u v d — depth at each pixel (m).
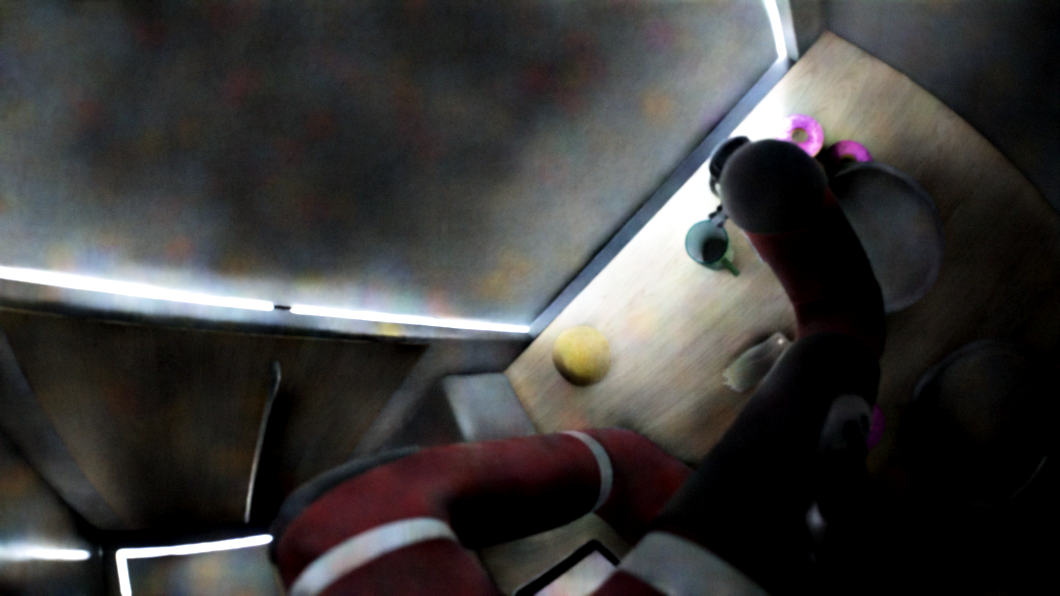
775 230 0.247
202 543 0.903
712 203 0.744
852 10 0.431
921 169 0.444
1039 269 0.268
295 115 0.354
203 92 0.266
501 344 0.954
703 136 0.766
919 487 0.396
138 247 0.327
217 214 0.380
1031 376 0.203
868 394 0.171
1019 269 0.302
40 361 0.244
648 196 0.853
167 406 0.479
